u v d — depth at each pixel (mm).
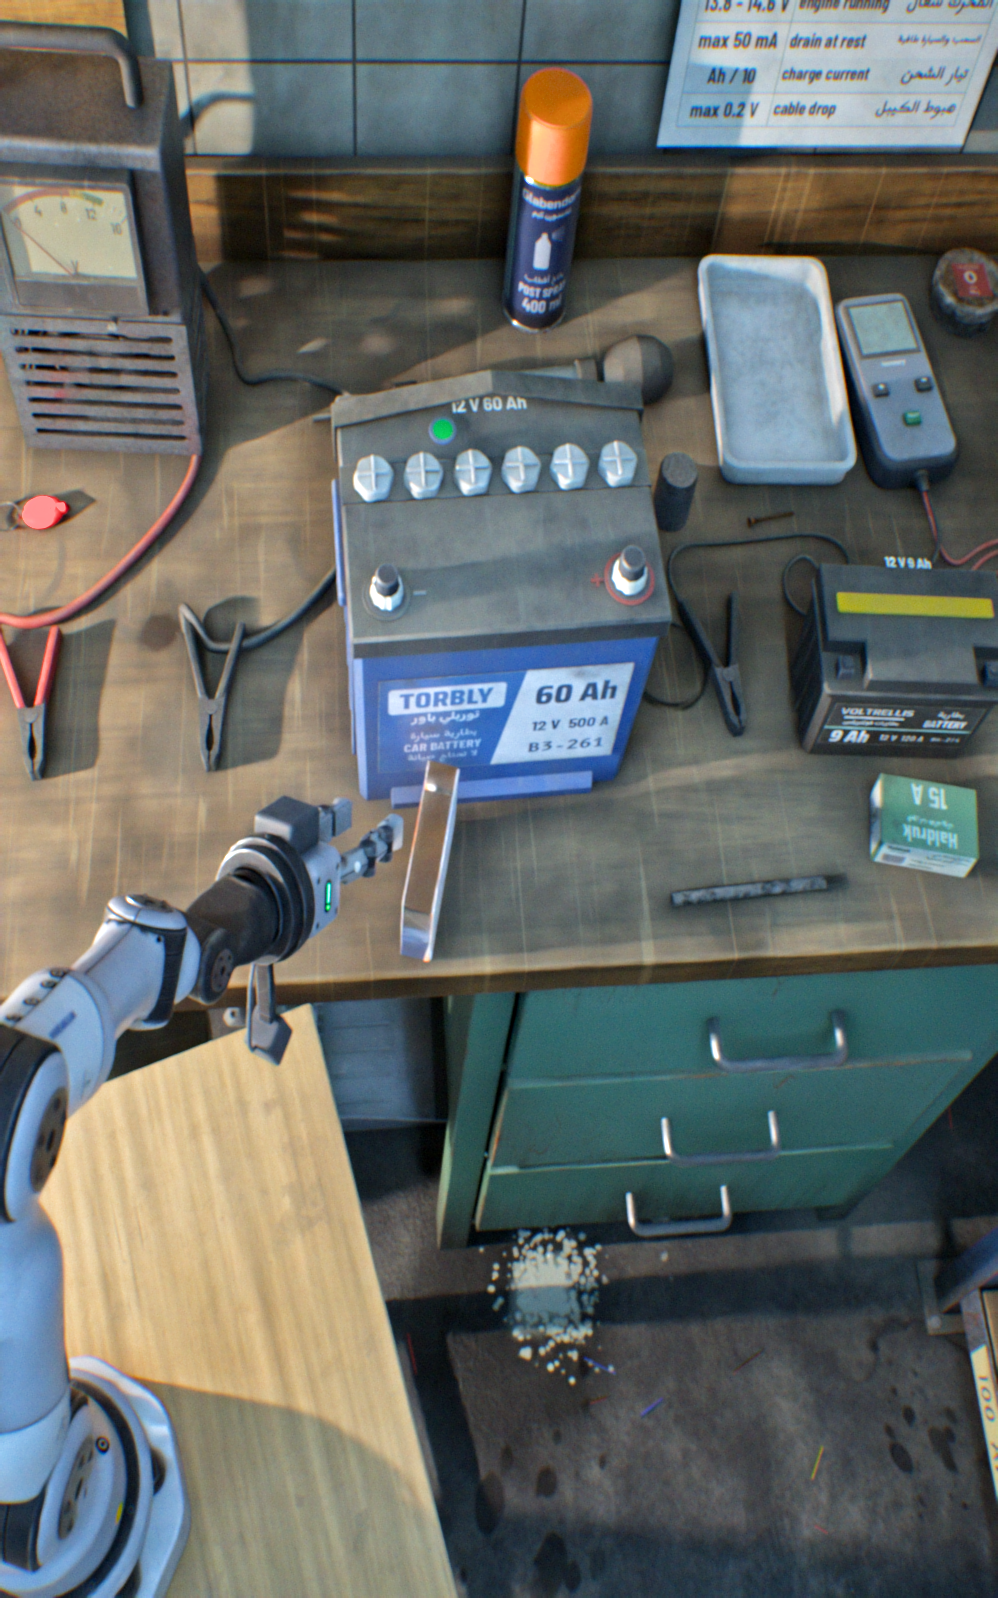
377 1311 1003
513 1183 1629
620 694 1063
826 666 1117
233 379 1304
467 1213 1763
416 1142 1941
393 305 1351
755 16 1204
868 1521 1791
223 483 1258
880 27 1221
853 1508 1796
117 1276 1000
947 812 1142
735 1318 1878
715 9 1196
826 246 1402
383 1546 944
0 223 1047
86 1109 1045
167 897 1102
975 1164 1980
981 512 1300
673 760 1178
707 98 1260
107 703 1165
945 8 1213
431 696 1034
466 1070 1378
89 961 729
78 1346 981
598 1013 1253
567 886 1128
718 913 1127
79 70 1040
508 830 1144
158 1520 900
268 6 1184
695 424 1319
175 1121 1046
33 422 1225
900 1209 1949
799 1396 1844
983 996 1296
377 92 1255
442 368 1325
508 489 1025
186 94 1241
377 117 1274
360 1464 963
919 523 1291
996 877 1156
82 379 1186
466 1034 1318
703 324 1358
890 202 1366
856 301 1348
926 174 1344
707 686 1209
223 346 1319
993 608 1129
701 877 1138
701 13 1198
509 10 1205
